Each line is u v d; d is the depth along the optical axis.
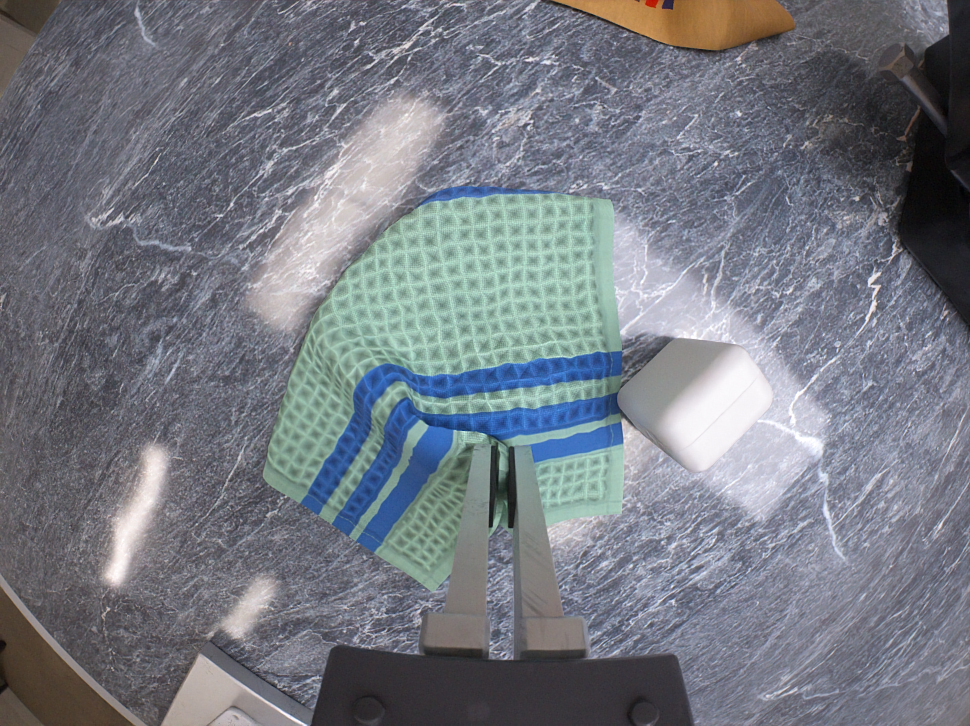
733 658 0.252
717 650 0.250
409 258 0.206
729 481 0.237
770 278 0.224
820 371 0.230
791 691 0.258
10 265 0.221
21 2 0.864
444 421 0.198
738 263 0.224
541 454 0.209
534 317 0.217
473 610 0.109
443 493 0.205
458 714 0.073
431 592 0.243
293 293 0.225
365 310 0.209
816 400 0.232
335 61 0.211
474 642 0.096
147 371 0.230
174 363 0.229
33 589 0.252
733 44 0.203
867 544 0.244
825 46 0.206
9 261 0.220
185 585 0.245
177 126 0.214
